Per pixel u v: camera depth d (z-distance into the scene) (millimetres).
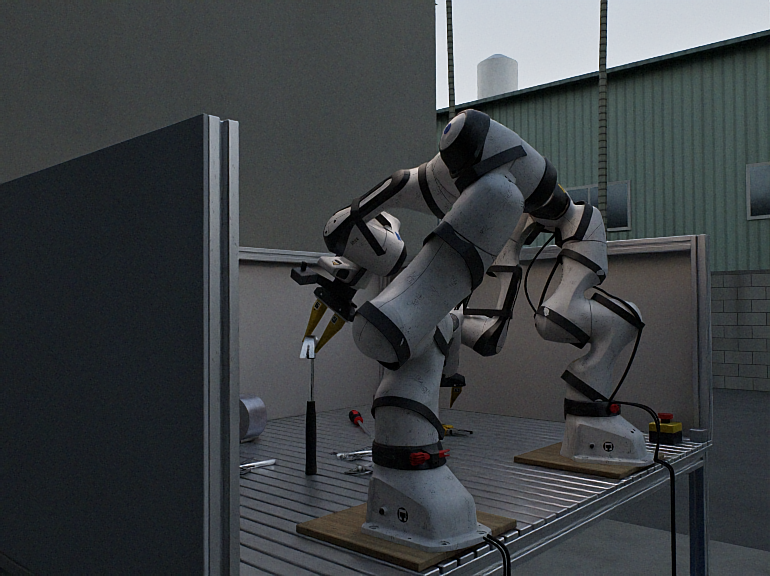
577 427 1642
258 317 2328
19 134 1997
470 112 1116
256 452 1822
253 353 2310
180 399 739
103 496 856
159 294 771
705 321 1937
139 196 804
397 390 1142
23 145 2005
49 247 974
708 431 1931
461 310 1836
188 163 734
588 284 1694
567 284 1692
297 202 2821
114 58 2224
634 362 2112
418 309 1085
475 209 1072
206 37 2497
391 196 1321
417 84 3455
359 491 1430
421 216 3460
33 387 1007
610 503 1463
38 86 2040
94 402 875
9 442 1067
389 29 3294
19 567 1050
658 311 2065
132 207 814
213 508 716
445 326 1199
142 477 792
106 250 858
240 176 2602
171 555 748
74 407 914
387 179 1347
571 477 1539
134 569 802
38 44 2042
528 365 2360
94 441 874
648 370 2083
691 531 1944
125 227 825
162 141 770
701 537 1926
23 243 1038
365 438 2009
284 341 2411
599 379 1648
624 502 1518
